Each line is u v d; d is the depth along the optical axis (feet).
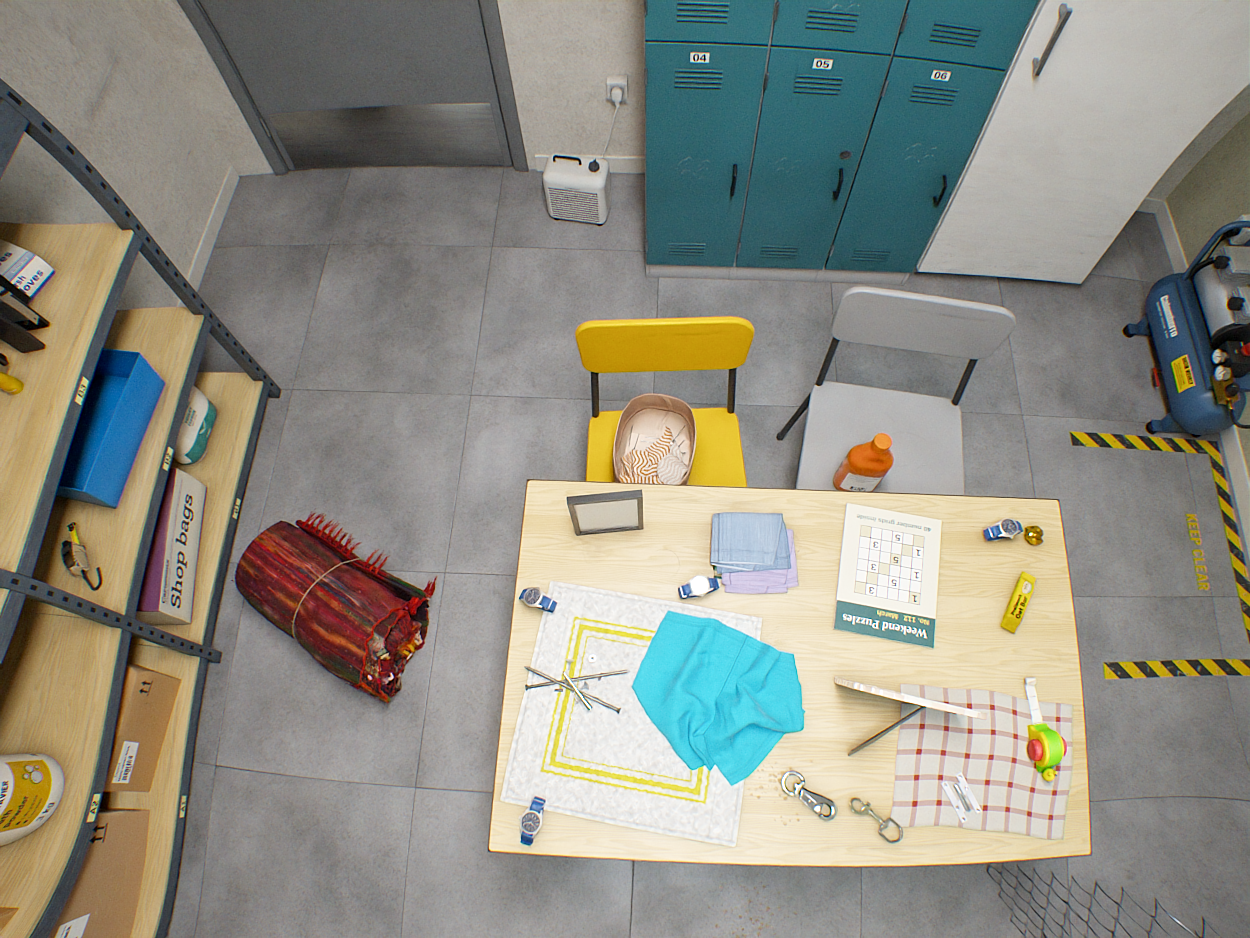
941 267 8.106
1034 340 8.183
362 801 6.540
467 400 7.996
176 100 7.680
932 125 6.232
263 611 6.507
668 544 4.861
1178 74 5.480
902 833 4.177
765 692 4.485
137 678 5.918
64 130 6.238
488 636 7.066
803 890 6.233
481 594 7.215
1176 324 7.238
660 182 7.089
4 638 4.302
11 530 4.448
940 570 4.774
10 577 4.327
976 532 4.864
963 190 6.996
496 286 8.526
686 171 6.943
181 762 6.271
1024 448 7.704
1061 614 4.654
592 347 5.421
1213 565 7.192
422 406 7.976
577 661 4.580
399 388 8.058
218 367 8.197
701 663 4.520
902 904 6.160
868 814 4.235
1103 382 7.987
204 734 6.743
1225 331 6.580
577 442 7.796
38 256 5.285
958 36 5.326
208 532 7.065
